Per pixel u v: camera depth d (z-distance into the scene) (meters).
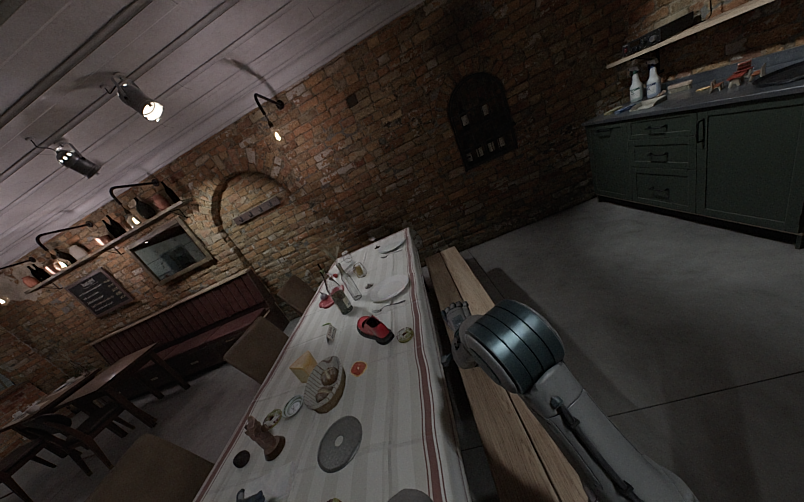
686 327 1.284
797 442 0.836
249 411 1.087
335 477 0.681
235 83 2.279
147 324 3.700
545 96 2.495
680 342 1.238
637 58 2.066
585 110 2.529
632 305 1.519
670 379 1.130
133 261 3.429
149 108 1.706
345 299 1.470
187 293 3.618
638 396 1.128
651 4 1.994
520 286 2.116
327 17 2.033
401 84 2.492
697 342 1.207
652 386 1.137
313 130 2.690
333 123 2.658
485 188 2.872
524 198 2.911
